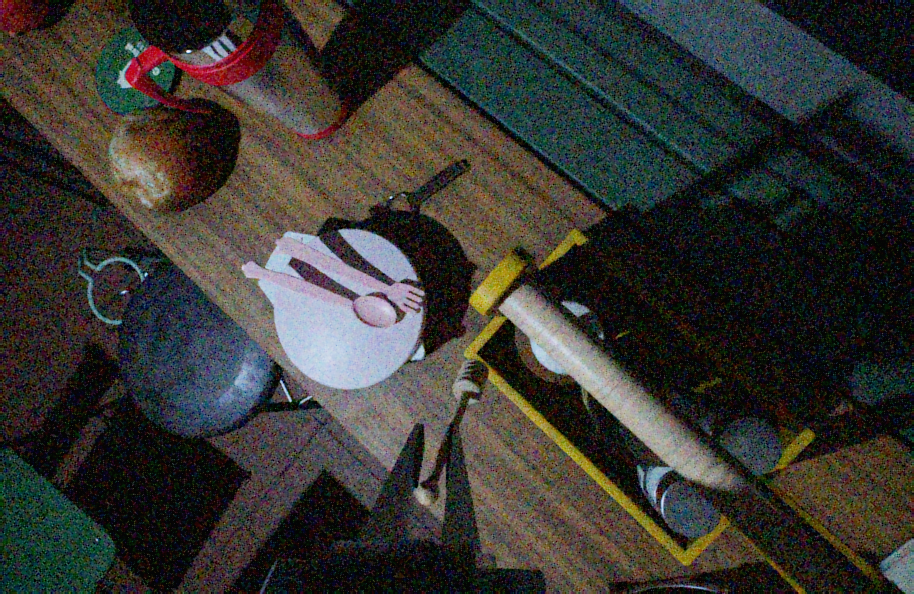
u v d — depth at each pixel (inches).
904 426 14.74
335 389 17.80
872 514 14.74
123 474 61.20
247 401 30.35
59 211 64.73
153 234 19.39
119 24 20.14
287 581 6.15
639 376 6.75
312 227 18.26
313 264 15.19
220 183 19.00
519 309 6.93
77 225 64.15
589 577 16.01
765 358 15.44
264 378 30.27
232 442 58.93
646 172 16.37
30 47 20.84
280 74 13.67
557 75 17.03
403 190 17.73
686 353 15.55
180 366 30.92
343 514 56.16
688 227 16.06
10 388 64.66
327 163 18.28
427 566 5.45
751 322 16.16
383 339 15.46
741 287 15.70
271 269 16.86
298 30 13.86
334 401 17.78
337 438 56.73
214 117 19.18
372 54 18.19
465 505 8.25
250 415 30.54
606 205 16.68
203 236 19.01
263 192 18.67
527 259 6.74
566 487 16.27
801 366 15.27
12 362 64.81
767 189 15.31
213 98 19.23
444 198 17.46
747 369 15.52
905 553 14.45
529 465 16.51
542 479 16.41
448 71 17.71
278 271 16.81
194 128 17.72
